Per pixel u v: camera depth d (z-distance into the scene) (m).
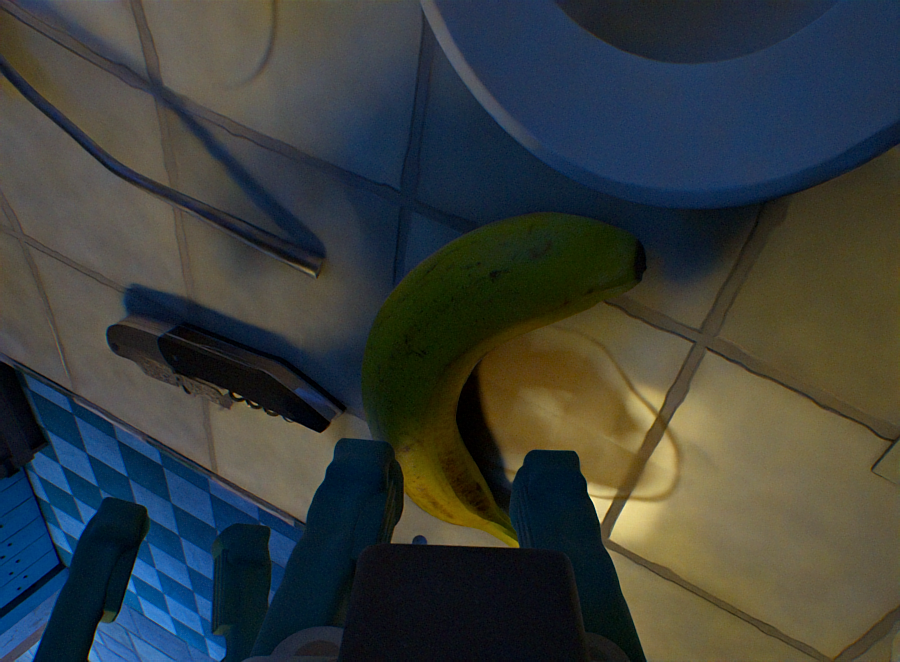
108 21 0.219
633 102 0.098
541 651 0.085
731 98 0.093
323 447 0.312
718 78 0.095
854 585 0.230
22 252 0.320
